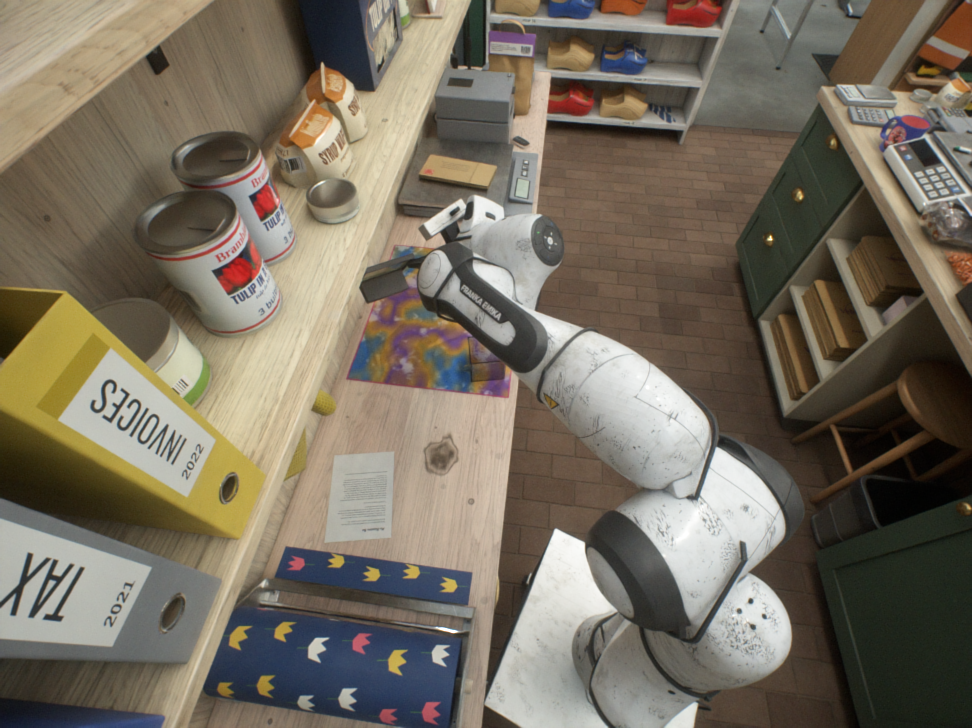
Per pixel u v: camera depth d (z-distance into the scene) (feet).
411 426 3.286
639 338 7.501
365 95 2.522
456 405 3.386
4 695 1.014
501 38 5.123
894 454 4.885
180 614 1.003
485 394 3.438
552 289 8.093
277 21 2.265
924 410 4.528
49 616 0.704
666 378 1.435
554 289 8.094
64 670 1.040
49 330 0.657
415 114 2.415
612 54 9.667
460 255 1.904
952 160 4.571
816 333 6.036
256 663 2.061
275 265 1.775
